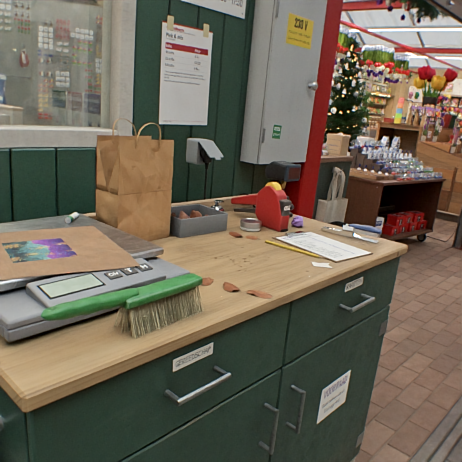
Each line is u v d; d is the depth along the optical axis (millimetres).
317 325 1068
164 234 1182
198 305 784
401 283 3552
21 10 4926
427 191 4762
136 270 802
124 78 1316
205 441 853
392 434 1841
